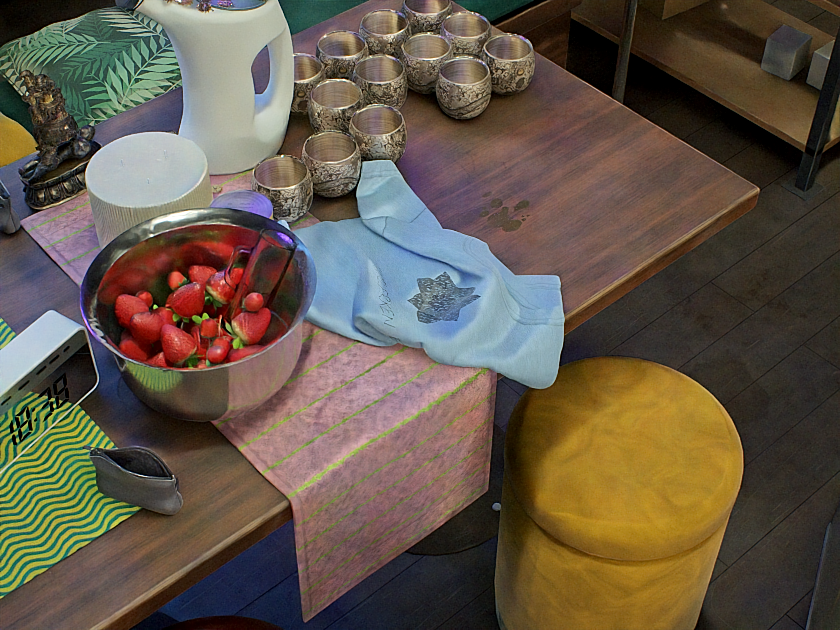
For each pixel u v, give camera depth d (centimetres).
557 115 177.3
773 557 213.8
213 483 131.9
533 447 173.7
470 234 159.5
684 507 166.7
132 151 154.7
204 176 151.4
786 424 234.4
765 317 254.1
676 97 307.1
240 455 134.5
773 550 214.8
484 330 143.1
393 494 142.9
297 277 138.7
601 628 180.8
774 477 225.7
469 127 175.3
